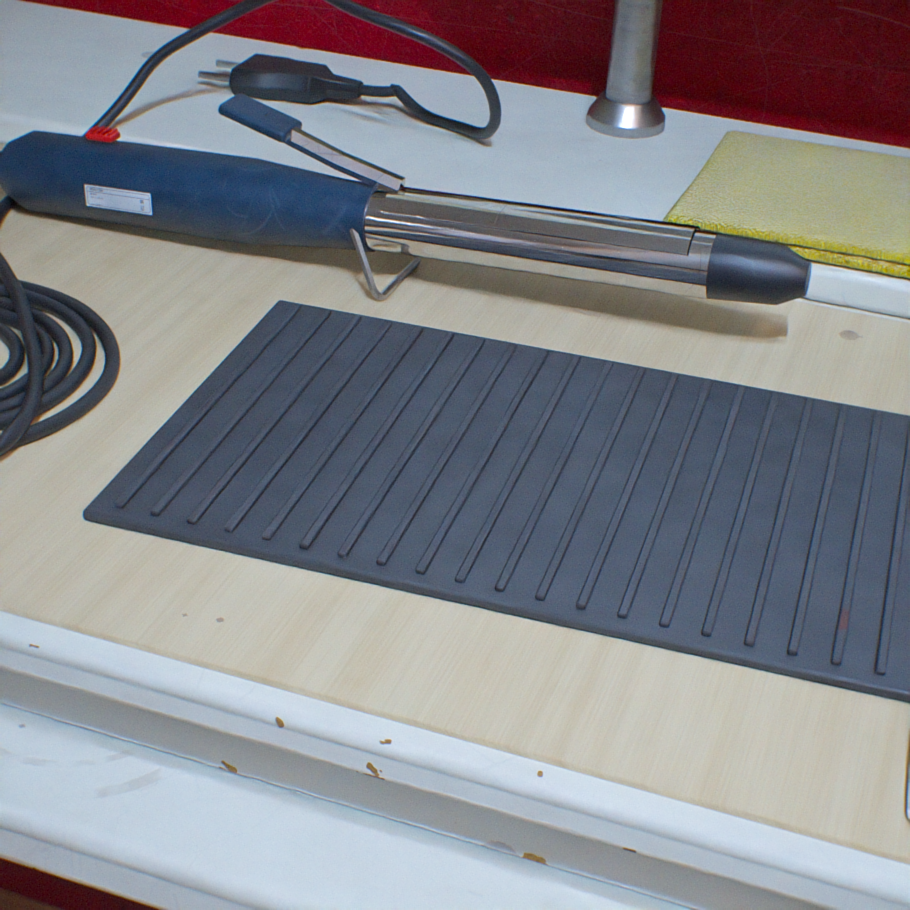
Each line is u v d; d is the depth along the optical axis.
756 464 0.549
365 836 0.465
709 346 0.633
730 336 0.641
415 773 0.433
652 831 0.415
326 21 0.894
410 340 0.612
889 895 0.399
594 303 0.660
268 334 0.610
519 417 0.571
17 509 0.514
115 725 0.491
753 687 0.458
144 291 0.648
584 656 0.466
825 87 0.819
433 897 0.447
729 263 0.605
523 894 0.450
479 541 0.502
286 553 0.494
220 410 0.564
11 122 0.768
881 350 0.638
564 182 0.730
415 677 0.454
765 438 0.564
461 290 0.664
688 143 0.780
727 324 0.650
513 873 0.456
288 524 0.507
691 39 0.831
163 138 0.751
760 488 0.539
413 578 0.486
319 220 0.651
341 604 0.480
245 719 0.445
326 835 0.465
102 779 0.479
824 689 0.458
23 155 0.686
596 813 0.419
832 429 0.575
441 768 0.430
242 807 0.473
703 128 0.799
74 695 0.491
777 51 0.819
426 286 0.665
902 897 0.399
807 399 0.589
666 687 0.456
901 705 0.454
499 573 0.491
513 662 0.462
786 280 0.602
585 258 0.621
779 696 0.455
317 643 0.464
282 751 0.472
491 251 0.633
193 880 0.451
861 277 0.664
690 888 0.444
